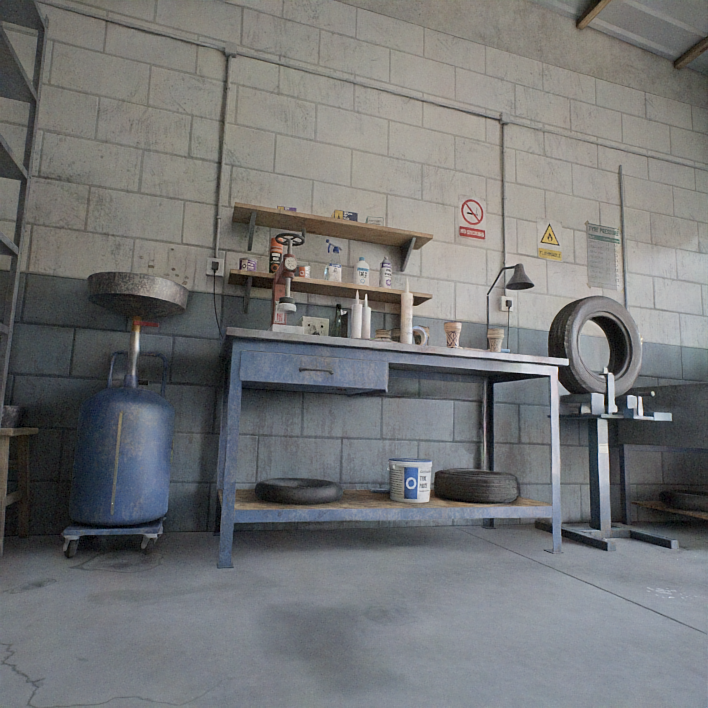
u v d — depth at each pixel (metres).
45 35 2.019
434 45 3.048
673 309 3.382
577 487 2.986
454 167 2.989
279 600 1.477
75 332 2.274
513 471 2.867
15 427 1.971
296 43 2.772
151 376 2.348
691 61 3.660
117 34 2.485
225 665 1.071
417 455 2.703
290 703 0.936
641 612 1.501
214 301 2.426
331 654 1.142
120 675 1.014
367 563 1.917
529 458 2.908
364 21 2.919
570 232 3.195
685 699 1.020
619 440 3.047
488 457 2.784
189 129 2.538
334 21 2.861
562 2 3.332
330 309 2.650
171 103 2.526
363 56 2.891
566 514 2.941
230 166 2.580
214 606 1.407
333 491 2.044
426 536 2.441
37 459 2.170
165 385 2.288
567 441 3.002
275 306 2.347
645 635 1.330
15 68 1.795
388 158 2.861
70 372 2.249
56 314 2.257
